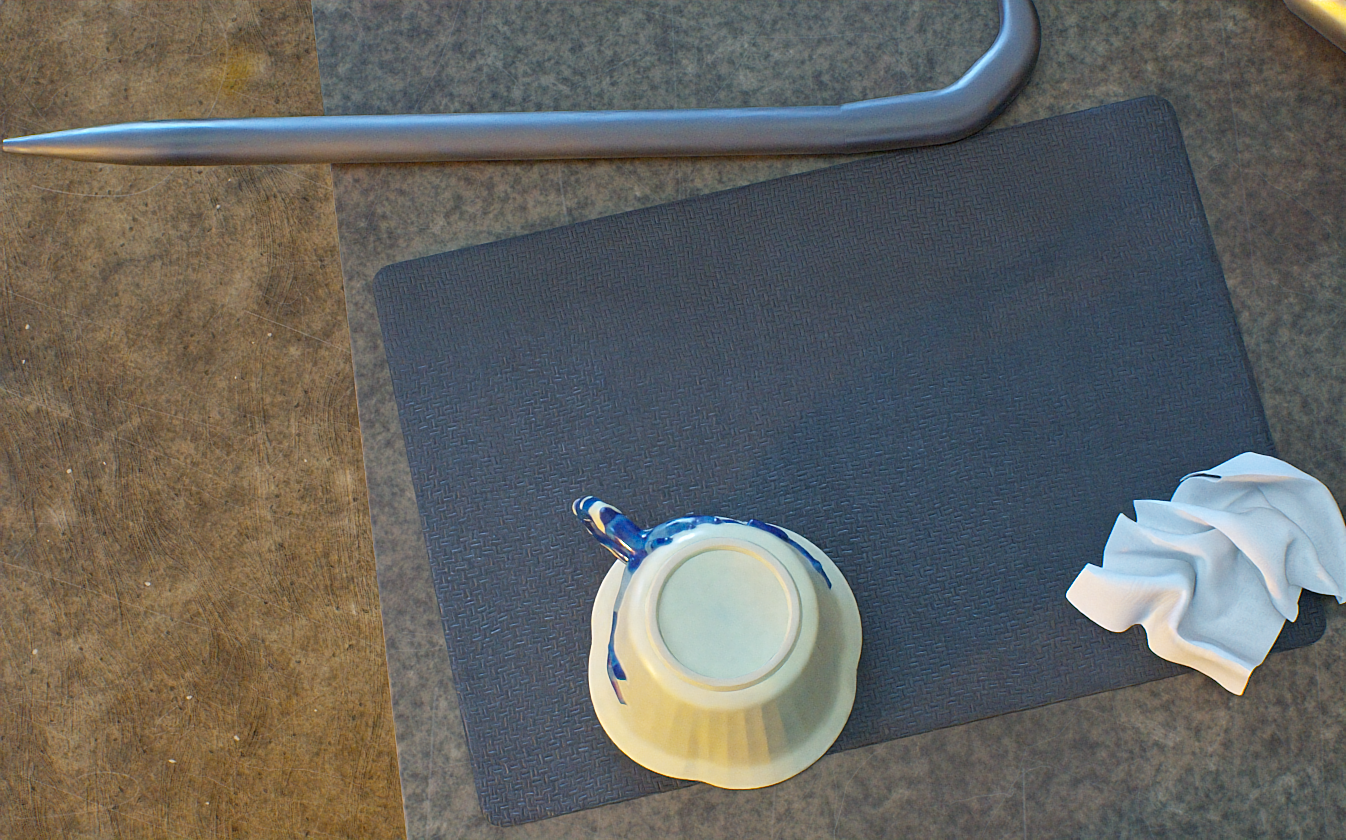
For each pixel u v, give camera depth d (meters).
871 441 0.719
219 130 0.737
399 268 0.737
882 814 0.695
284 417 1.665
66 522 1.652
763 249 0.734
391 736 1.610
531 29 0.756
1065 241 0.731
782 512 0.715
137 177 1.710
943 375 0.723
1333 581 0.691
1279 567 0.685
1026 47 0.735
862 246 0.733
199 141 0.737
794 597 0.645
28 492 1.658
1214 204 0.735
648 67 0.752
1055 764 0.696
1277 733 0.696
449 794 0.700
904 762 0.698
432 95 0.752
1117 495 0.712
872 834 0.693
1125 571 0.704
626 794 0.697
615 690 0.681
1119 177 0.736
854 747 0.698
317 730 1.612
